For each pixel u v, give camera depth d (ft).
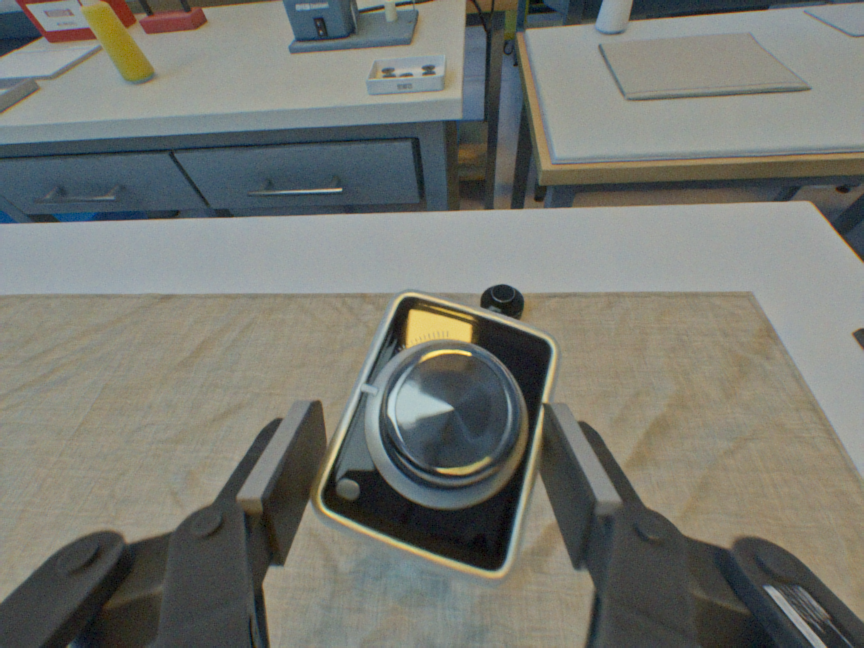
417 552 0.301
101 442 1.214
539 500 1.003
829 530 0.910
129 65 1.914
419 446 0.264
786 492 0.965
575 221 1.654
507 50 8.971
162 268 1.705
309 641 0.870
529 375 0.362
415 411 0.273
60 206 2.341
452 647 0.842
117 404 1.294
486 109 5.928
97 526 1.061
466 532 0.310
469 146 5.670
